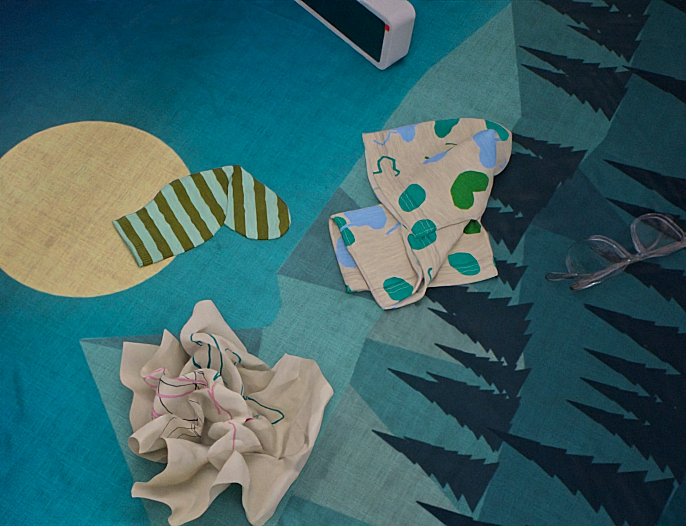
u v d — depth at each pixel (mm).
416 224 948
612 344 910
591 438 871
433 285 934
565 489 851
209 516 843
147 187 988
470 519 840
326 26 1078
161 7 1091
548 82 1043
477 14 1084
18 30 1078
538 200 979
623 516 841
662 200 978
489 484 853
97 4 1093
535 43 1066
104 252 956
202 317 861
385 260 941
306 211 975
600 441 870
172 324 922
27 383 897
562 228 965
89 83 1046
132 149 1008
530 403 886
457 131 1001
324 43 1067
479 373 899
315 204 978
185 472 825
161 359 860
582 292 934
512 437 872
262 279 942
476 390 891
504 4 1090
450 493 850
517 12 1085
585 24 1077
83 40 1071
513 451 866
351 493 851
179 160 1002
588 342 911
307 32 1074
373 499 848
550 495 849
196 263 950
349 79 1046
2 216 974
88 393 892
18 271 947
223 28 1077
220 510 845
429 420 879
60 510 846
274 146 1009
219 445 809
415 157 994
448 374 898
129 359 868
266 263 950
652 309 926
